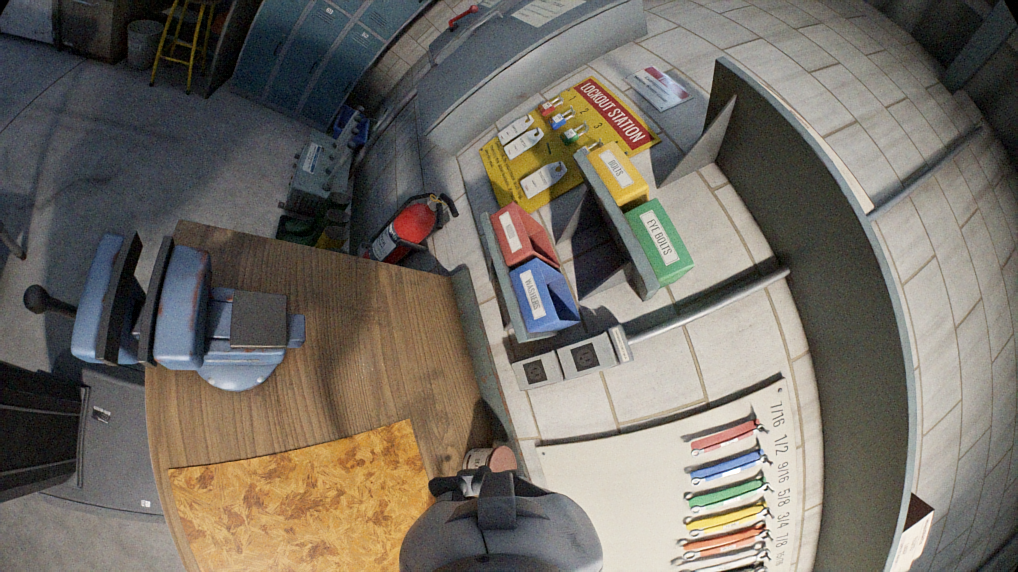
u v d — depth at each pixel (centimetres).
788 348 25.9
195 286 10.5
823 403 18.2
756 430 25.0
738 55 27.5
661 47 40.6
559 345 51.8
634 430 40.8
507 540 5.4
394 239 74.1
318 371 30.4
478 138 76.2
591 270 50.8
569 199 55.2
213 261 19.5
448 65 70.0
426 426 43.2
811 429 19.2
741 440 27.6
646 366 42.2
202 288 11.4
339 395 31.7
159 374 9.1
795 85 19.4
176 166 38.3
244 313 16.7
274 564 9.6
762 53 22.7
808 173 13.9
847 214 9.8
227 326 15.2
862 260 9.0
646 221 29.2
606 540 37.1
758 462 23.0
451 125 68.8
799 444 20.2
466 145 79.3
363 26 75.1
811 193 14.8
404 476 33.6
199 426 11.8
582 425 47.6
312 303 33.6
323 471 23.4
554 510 7.7
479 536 5.6
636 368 43.2
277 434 20.7
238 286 22.7
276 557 10.5
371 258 81.0
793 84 19.7
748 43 24.4
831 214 12.4
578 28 42.1
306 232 103.8
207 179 55.6
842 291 13.4
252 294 18.1
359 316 41.2
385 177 115.1
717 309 33.7
